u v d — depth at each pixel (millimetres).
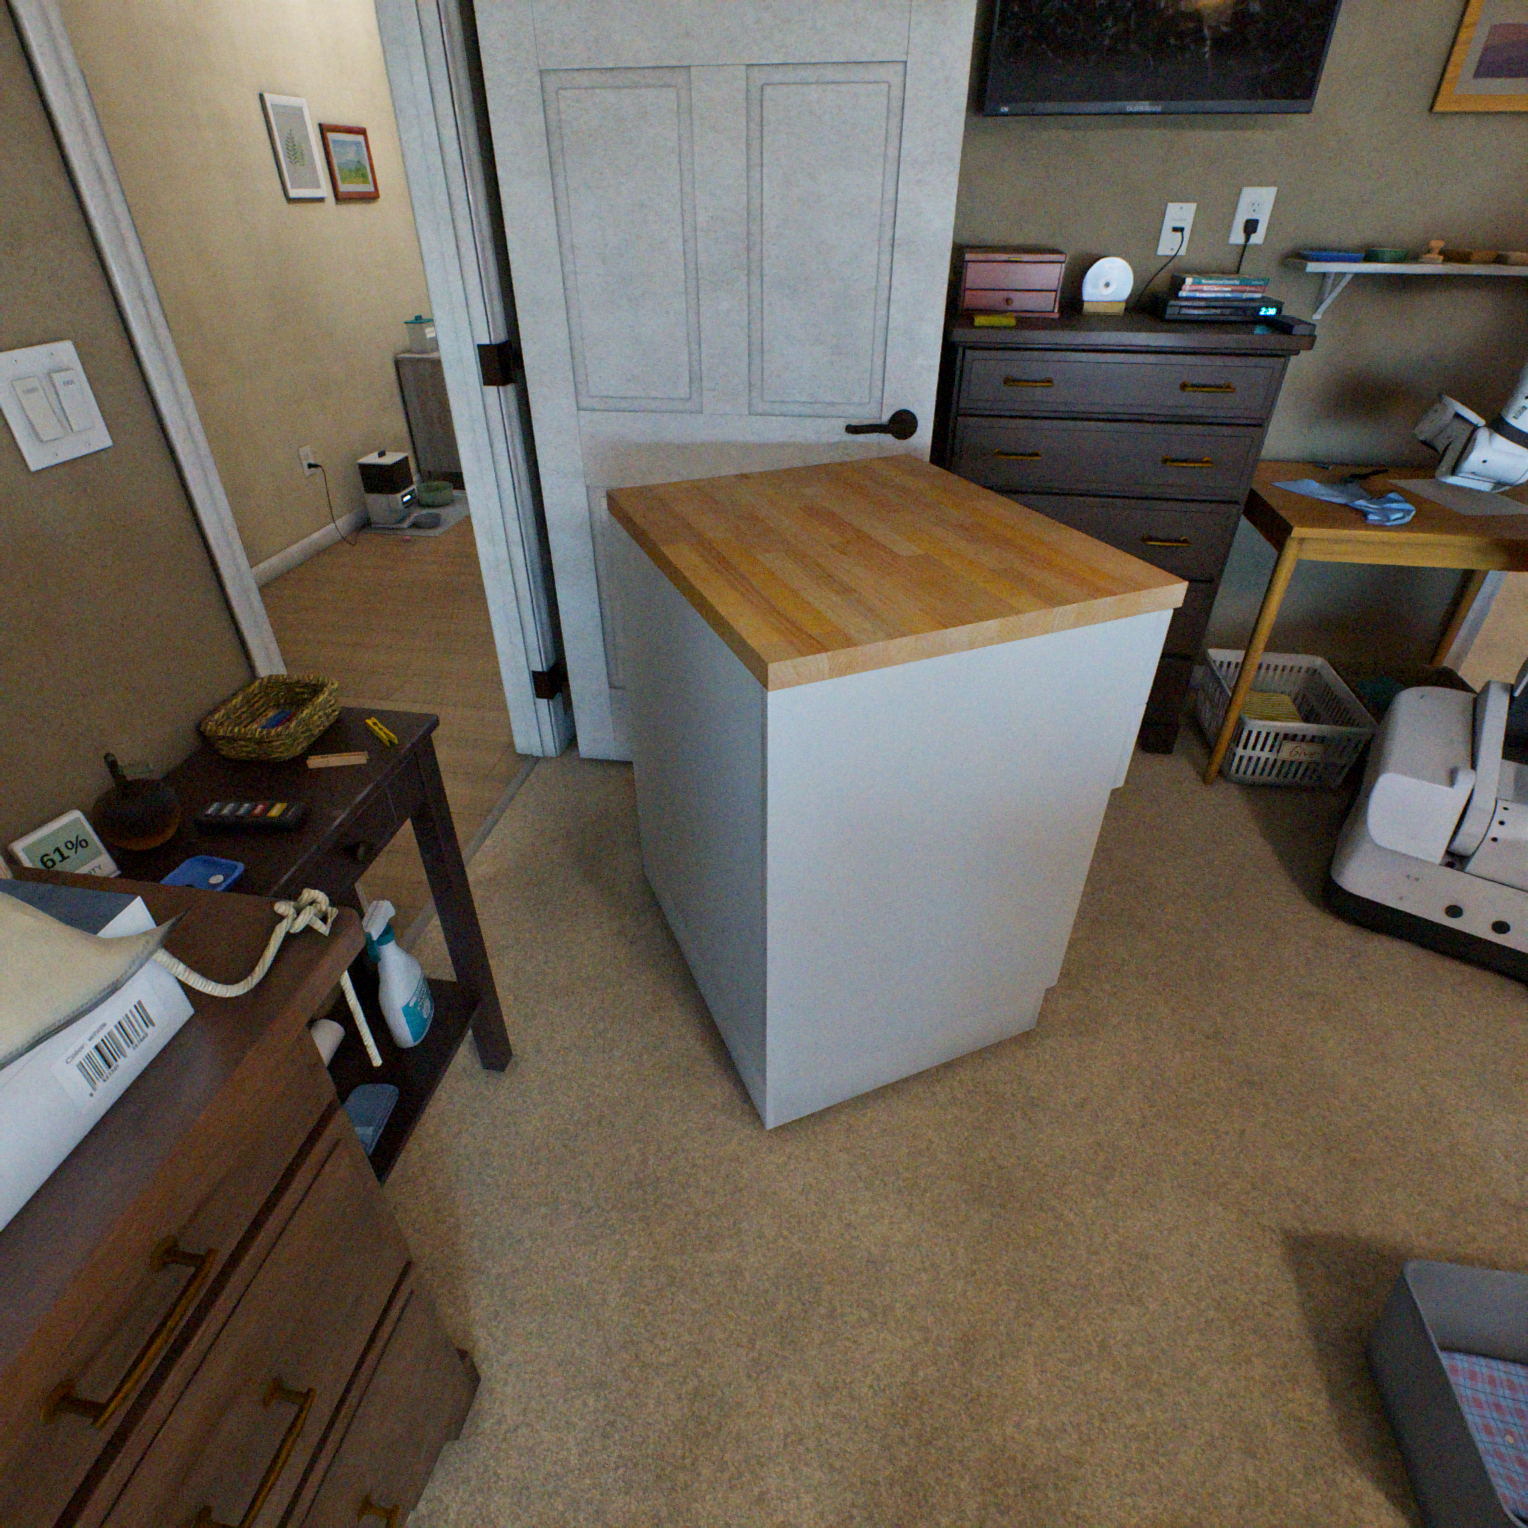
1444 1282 1161
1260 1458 1135
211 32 3134
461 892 1404
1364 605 2638
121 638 1069
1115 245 2240
